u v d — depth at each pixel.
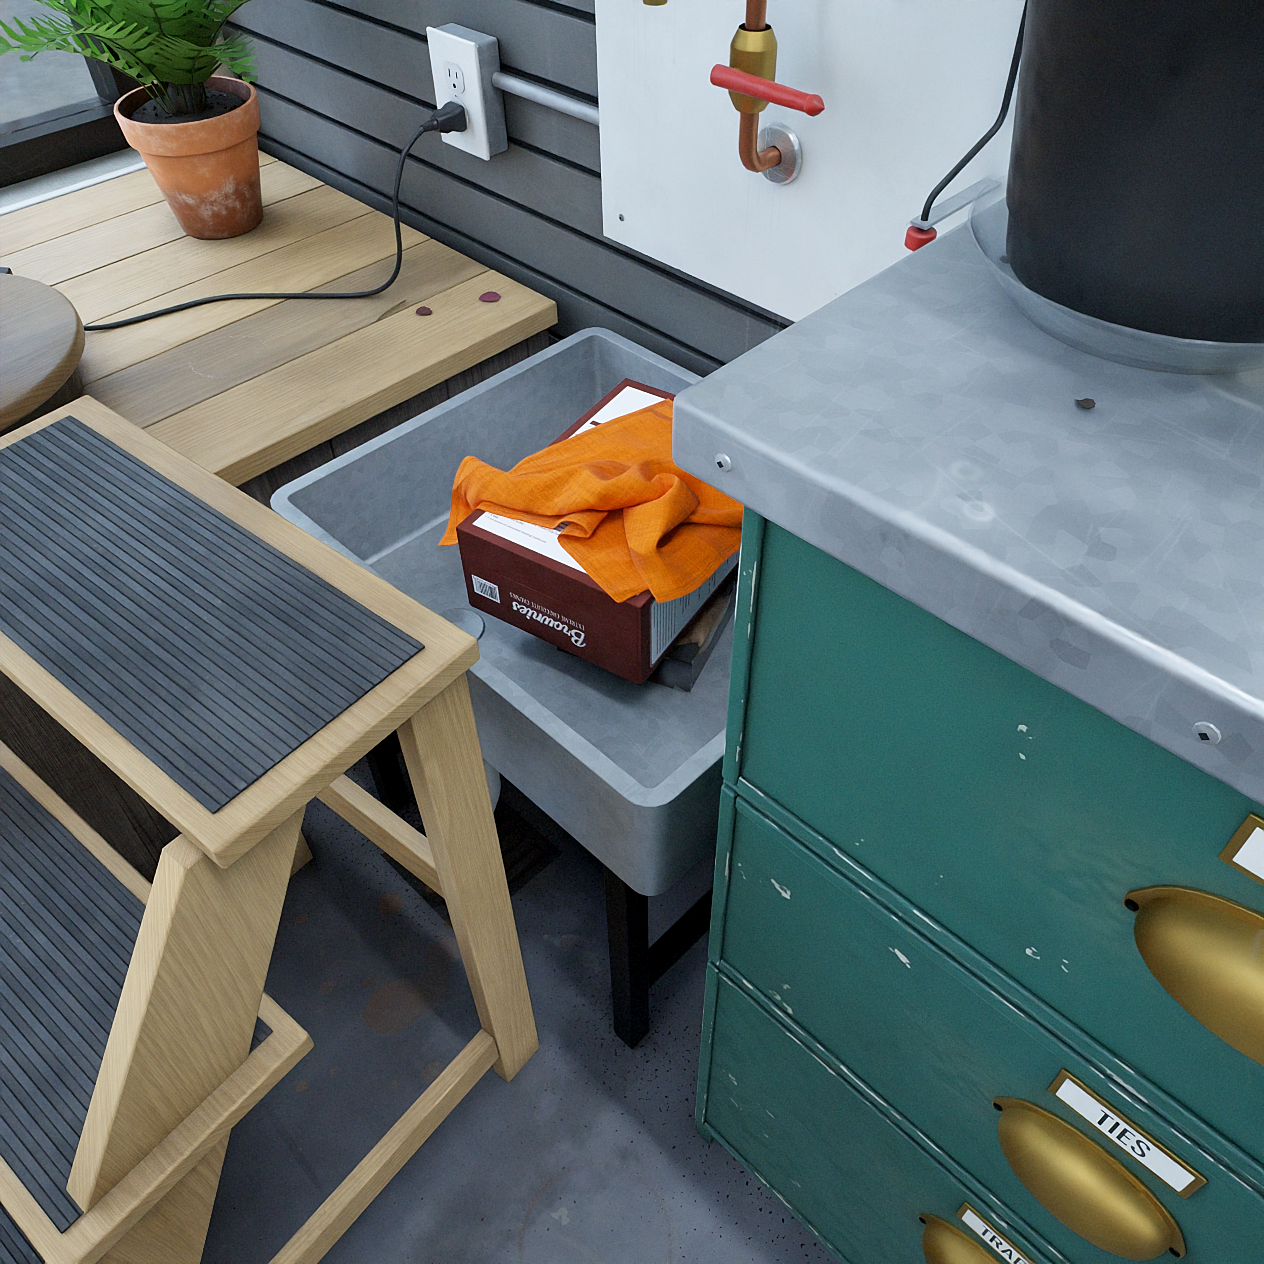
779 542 0.437
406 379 1.134
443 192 1.339
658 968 1.057
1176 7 0.311
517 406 1.160
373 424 1.158
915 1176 0.683
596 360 1.213
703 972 1.183
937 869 0.481
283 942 1.216
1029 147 0.387
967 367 0.406
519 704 0.811
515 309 1.229
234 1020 0.654
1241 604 0.315
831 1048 0.670
